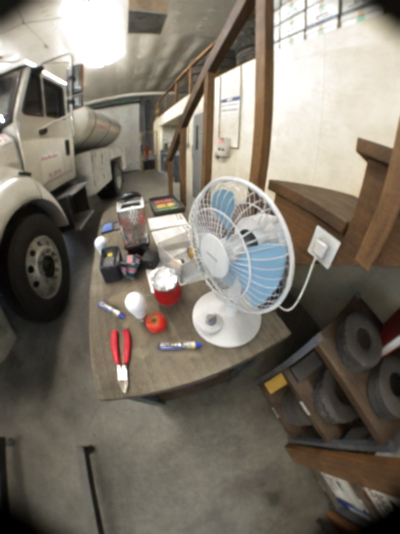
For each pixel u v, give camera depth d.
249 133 1.535
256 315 0.489
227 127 1.838
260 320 0.480
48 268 1.162
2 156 0.452
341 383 0.324
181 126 0.874
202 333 0.449
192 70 2.115
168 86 4.269
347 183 0.776
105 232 0.878
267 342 0.435
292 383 0.602
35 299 0.900
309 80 0.538
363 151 0.160
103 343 0.411
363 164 0.583
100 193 3.691
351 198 0.589
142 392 0.317
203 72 0.427
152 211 1.099
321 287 1.268
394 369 0.217
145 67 2.476
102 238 0.638
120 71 2.364
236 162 1.983
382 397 0.170
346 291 0.996
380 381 0.214
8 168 0.554
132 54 1.658
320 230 0.352
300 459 0.356
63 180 1.528
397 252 0.158
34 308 0.863
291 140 1.088
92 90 2.980
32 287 0.899
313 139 0.876
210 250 0.301
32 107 0.800
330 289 1.166
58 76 1.367
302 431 0.546
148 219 0.995
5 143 0.434
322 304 1.270
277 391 0.847
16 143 0.545
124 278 0.622
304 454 0.343
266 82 0.245
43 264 1.081
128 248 0.661
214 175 2.625
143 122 5.857
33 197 0.854
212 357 0.408
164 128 6.462
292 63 0.525
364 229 0.232
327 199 0.396
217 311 0.484
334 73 0.337
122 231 0.611
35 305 0.883
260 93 0.283
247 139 1.613
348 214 0.318
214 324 0.448
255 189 0.218
